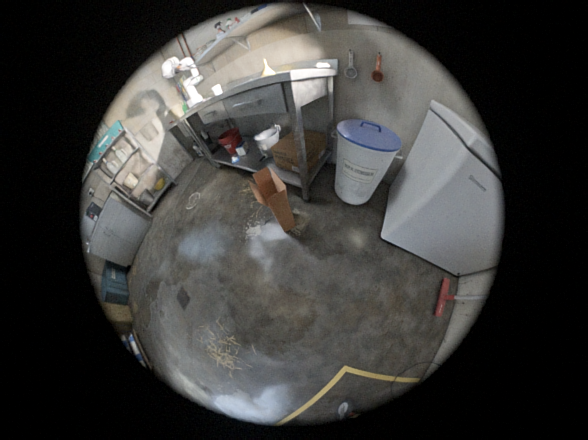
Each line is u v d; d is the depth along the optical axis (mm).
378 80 398
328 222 939
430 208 354
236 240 986
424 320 405
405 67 229
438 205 314
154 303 722
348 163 674
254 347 553
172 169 1754
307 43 360
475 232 199
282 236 943
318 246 862
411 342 355
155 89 679
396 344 393
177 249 1037
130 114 565
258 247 928
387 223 724
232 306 721
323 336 555
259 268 846
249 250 926
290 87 344
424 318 413
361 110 653
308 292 720
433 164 307
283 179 959
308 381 376
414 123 477
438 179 269
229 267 877
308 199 1054
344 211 960
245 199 1191
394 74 310
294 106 417
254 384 371
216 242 1006
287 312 671
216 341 571
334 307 643
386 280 650
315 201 1049
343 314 608
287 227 911
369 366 359
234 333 612
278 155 913
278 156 925
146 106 736
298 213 1019
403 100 411
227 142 1173
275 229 981
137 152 997
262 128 1311
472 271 271
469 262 279
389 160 543
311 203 1046
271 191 826
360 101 600
